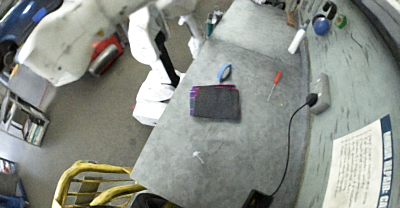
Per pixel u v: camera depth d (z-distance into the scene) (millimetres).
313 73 569
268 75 705
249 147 549
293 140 551
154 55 682
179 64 1922
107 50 1653
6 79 2293
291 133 565
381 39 141
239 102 639
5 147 1188
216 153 543
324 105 393
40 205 901
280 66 734
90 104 1687
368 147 169
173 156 541
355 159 199
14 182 782
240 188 480
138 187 673
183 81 696
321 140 377
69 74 185
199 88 662
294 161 499
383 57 144
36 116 1249
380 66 158
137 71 1900
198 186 489
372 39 179
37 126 1303
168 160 534
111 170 703
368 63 206
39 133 1354
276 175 492
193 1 274
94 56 1622
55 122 1564
